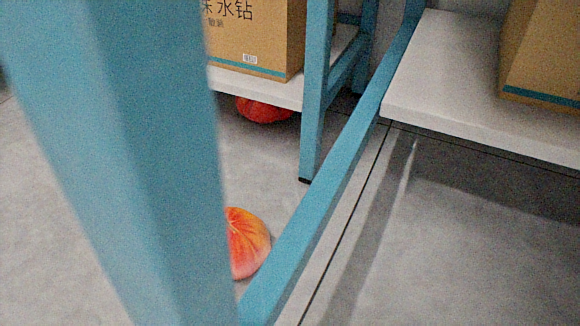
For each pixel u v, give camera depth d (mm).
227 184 577
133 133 63
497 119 316
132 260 89
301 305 417
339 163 316
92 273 471
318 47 420
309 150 519
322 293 426
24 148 693
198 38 70
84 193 80
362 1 641
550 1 274
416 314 393
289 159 609
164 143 71
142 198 71
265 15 473
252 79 536
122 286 109
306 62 440
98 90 55
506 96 336
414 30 521
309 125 494
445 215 493
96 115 58
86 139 64
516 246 442
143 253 82
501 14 532
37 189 601
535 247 438
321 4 387
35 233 529
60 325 417
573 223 458
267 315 220
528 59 308
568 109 311
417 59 411
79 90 56
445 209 501
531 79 315
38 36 54
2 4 54
